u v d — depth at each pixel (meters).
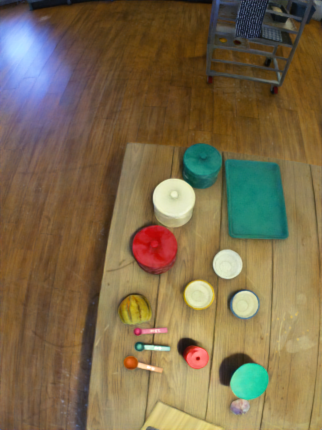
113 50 2.469
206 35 2.595
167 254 0.843
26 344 1.533
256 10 1.463
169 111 2.169
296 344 0.840
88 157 2.003
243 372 0.671
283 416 0.750
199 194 1.021
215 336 0.851
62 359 1.516
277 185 1.038
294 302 0.891
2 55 2.526
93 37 2.569
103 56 2.433
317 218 1.001
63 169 1.966
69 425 1.362
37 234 1.790
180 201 0.904
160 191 0.915
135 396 0.777
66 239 1.784
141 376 0.801
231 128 2.124
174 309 0.880
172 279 0.914
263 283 0.913
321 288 0.907
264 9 1.446
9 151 2.025
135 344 0.826
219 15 1.687
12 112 2.178
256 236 0.952
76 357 1.526
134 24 2.661
